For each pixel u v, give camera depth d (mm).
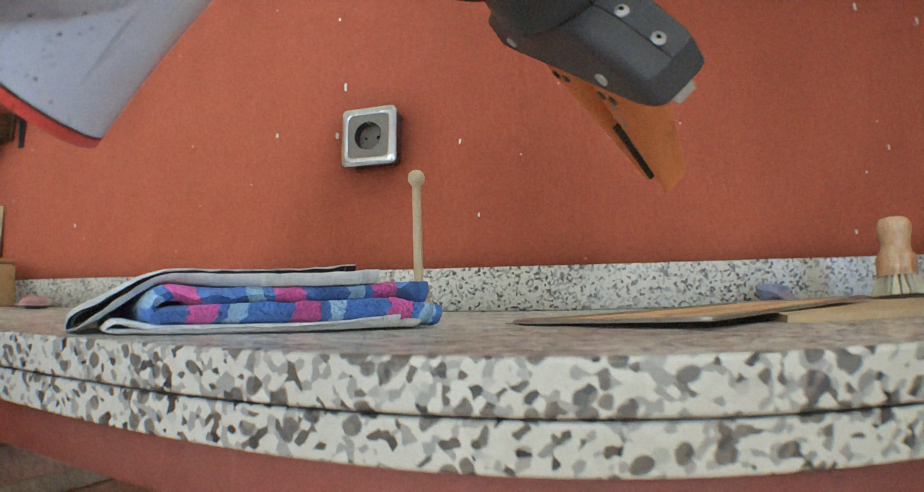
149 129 990
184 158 960
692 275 713
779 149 706
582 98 267
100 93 127
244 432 195
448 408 175
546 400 168
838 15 681
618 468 162
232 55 944
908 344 139
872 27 666
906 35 649
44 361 228
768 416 152
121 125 1014
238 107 933
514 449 170
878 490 148
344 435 185
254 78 927
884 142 661
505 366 171
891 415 139
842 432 144
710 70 734
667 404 158
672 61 191
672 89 196
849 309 303
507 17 212
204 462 213
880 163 663
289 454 190
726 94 728
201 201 943
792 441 148
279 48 917
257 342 230
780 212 703
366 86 869
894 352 140
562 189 784
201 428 201
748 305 455
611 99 233
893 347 140
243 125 927
